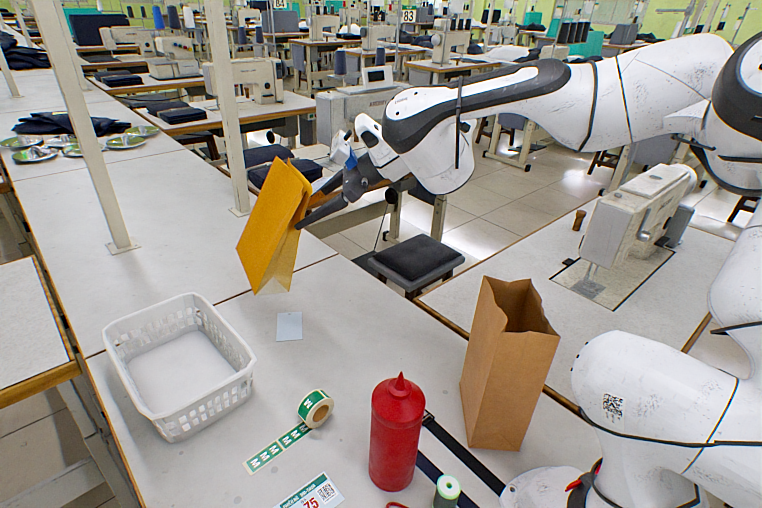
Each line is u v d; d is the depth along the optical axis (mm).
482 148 4630
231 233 1365
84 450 1520
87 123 1064
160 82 3301
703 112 470
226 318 1020
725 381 393
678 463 395
